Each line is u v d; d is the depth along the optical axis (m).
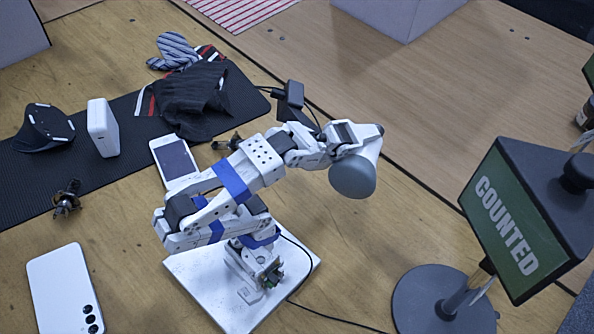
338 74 0.924
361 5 1.024
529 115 0.875
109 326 0.576
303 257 0.638
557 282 0.655
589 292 1.407
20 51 0.888
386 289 0.629
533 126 0.856
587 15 2.462
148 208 0.693
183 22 1.013
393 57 0.971
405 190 0.742
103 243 0.651
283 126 0.495
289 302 0.585
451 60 0.975
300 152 0.465
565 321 1.343
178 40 0.966
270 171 0.446
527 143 0.362
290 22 1.035
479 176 0.398
